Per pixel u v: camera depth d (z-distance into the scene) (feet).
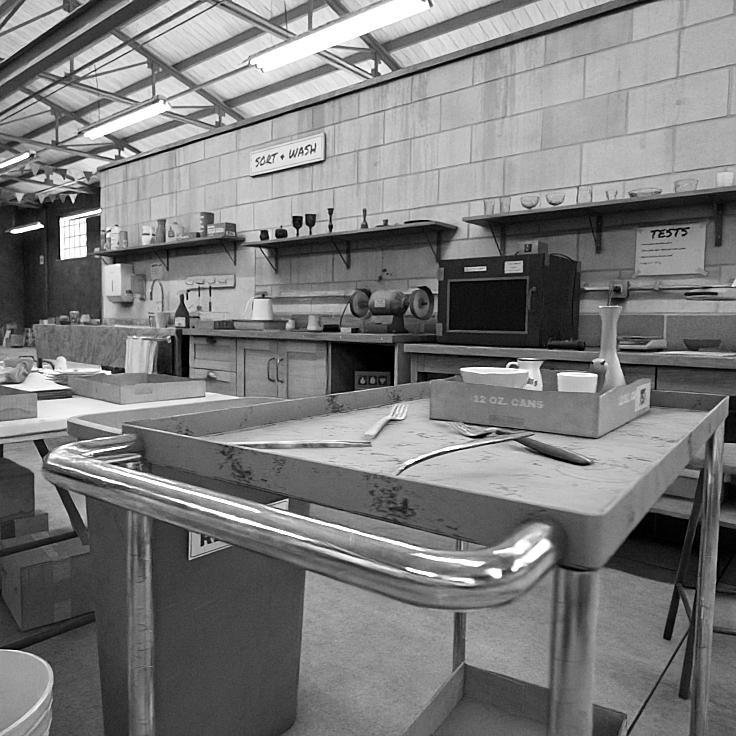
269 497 4.187
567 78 9.459
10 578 6.272
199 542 3.750
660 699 5.026
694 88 8.333
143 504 1.301
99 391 5.114
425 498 1.265
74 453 1.648
